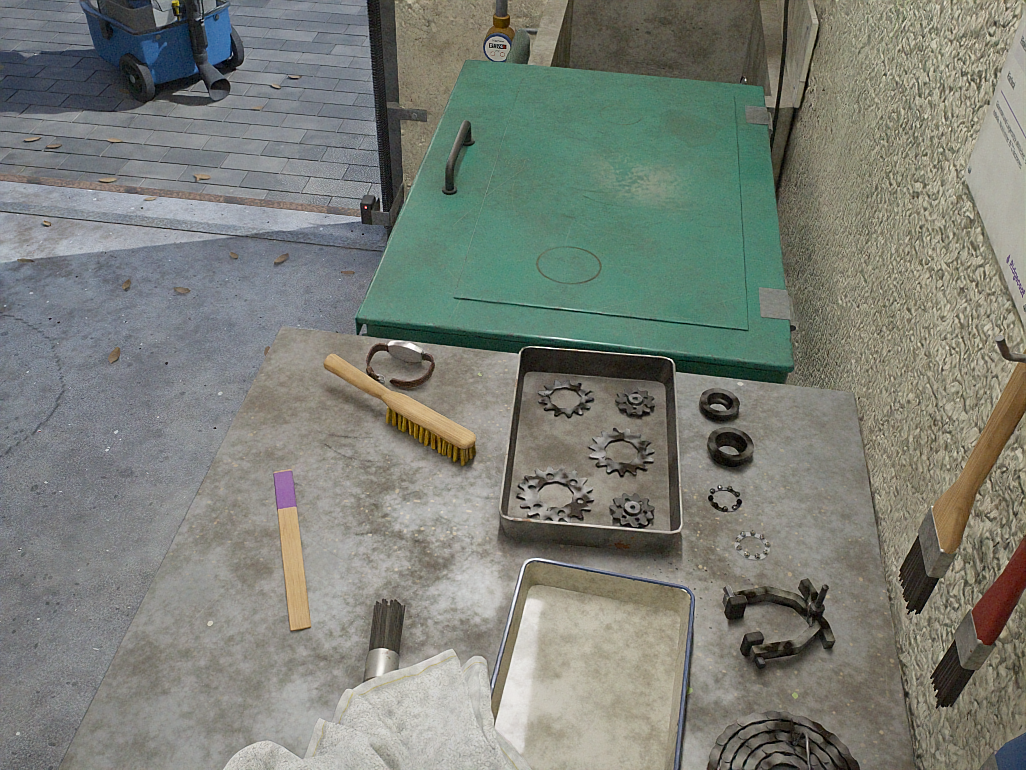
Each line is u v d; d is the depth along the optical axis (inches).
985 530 27.73
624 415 41.56
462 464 39.15
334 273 107.30
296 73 143.98
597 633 33.52
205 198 117.72
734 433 40.27
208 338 98.47
